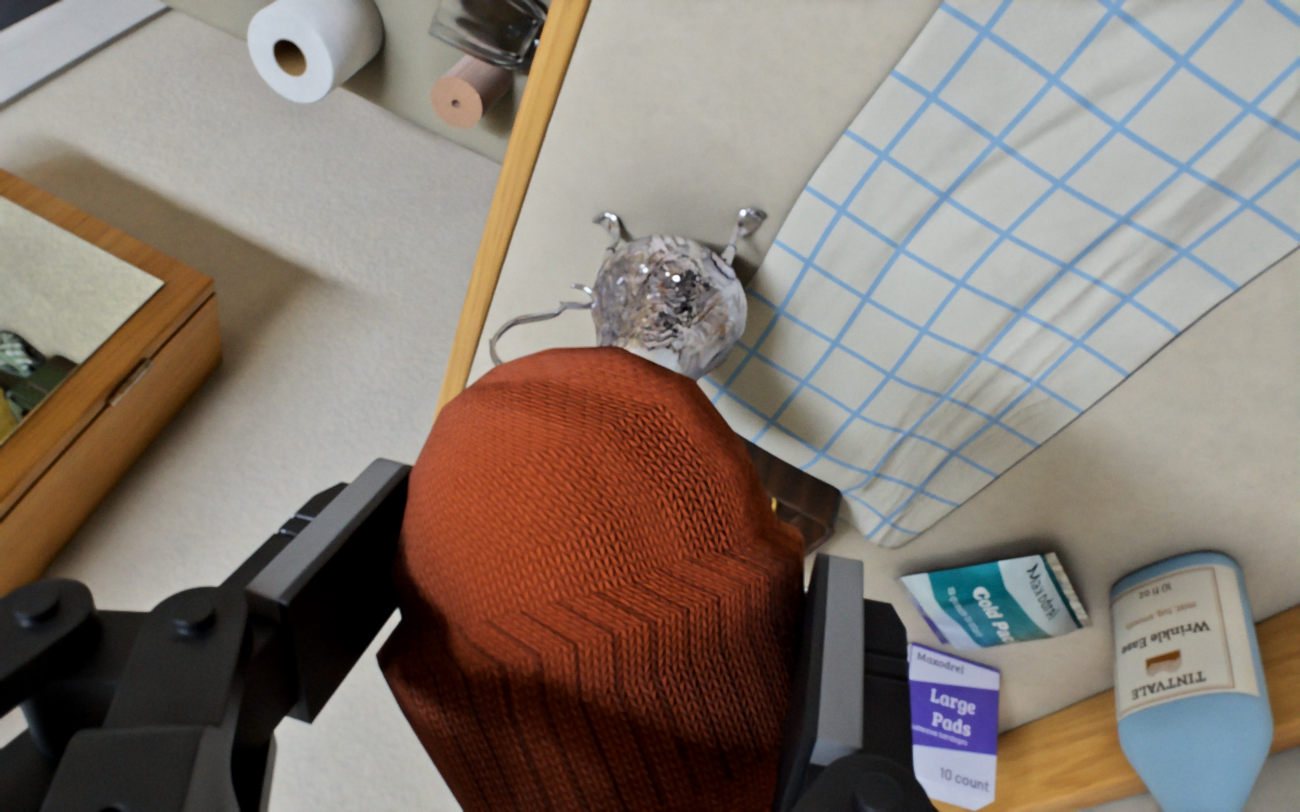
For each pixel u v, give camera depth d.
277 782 0.574
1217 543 0.415
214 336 0.718
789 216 0.353
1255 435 0.359
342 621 0.108
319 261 0.877
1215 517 0.403
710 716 0.105
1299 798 0.398
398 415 0.803
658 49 0.317
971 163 0.310
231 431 0.725
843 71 0.302
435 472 0.111
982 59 0.280
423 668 0.103
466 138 0.915
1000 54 0.277
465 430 0.112
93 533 0.625
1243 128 0.266
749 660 0.108
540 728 0.102
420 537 0.109
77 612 0.085
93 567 0.610
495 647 0.101
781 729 0.109
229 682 0.080
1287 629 0.428
